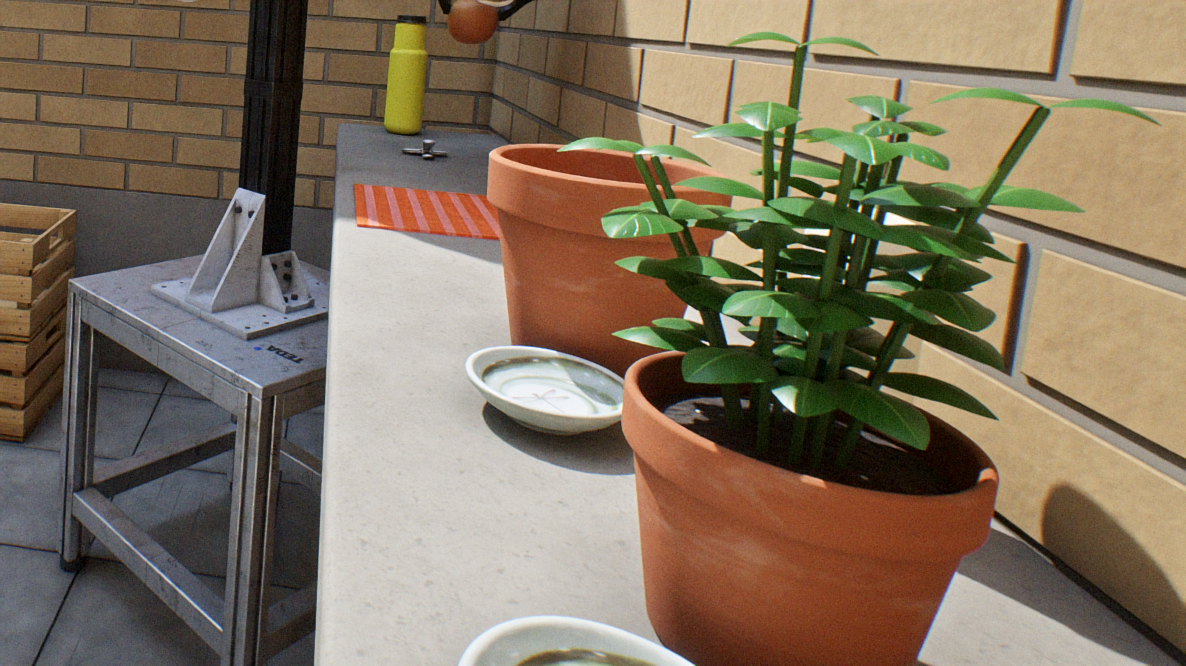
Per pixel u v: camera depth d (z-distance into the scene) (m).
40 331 1.783
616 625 0.335
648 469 0.319
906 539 0.262
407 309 0.682
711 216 0.336
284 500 1.585
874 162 0.237
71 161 2.068
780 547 0.278
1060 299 0.405
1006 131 0.445
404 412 0.504
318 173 1.988
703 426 0.330
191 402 1.952
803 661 0.283
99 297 1.255
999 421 0.435
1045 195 0.265
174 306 1.234
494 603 0.343
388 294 0.716
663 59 0.923
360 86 1.959
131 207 2.057
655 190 0.332
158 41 2.015
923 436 0.260
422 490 0.422
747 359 0.294
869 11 0.567
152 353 1.158
